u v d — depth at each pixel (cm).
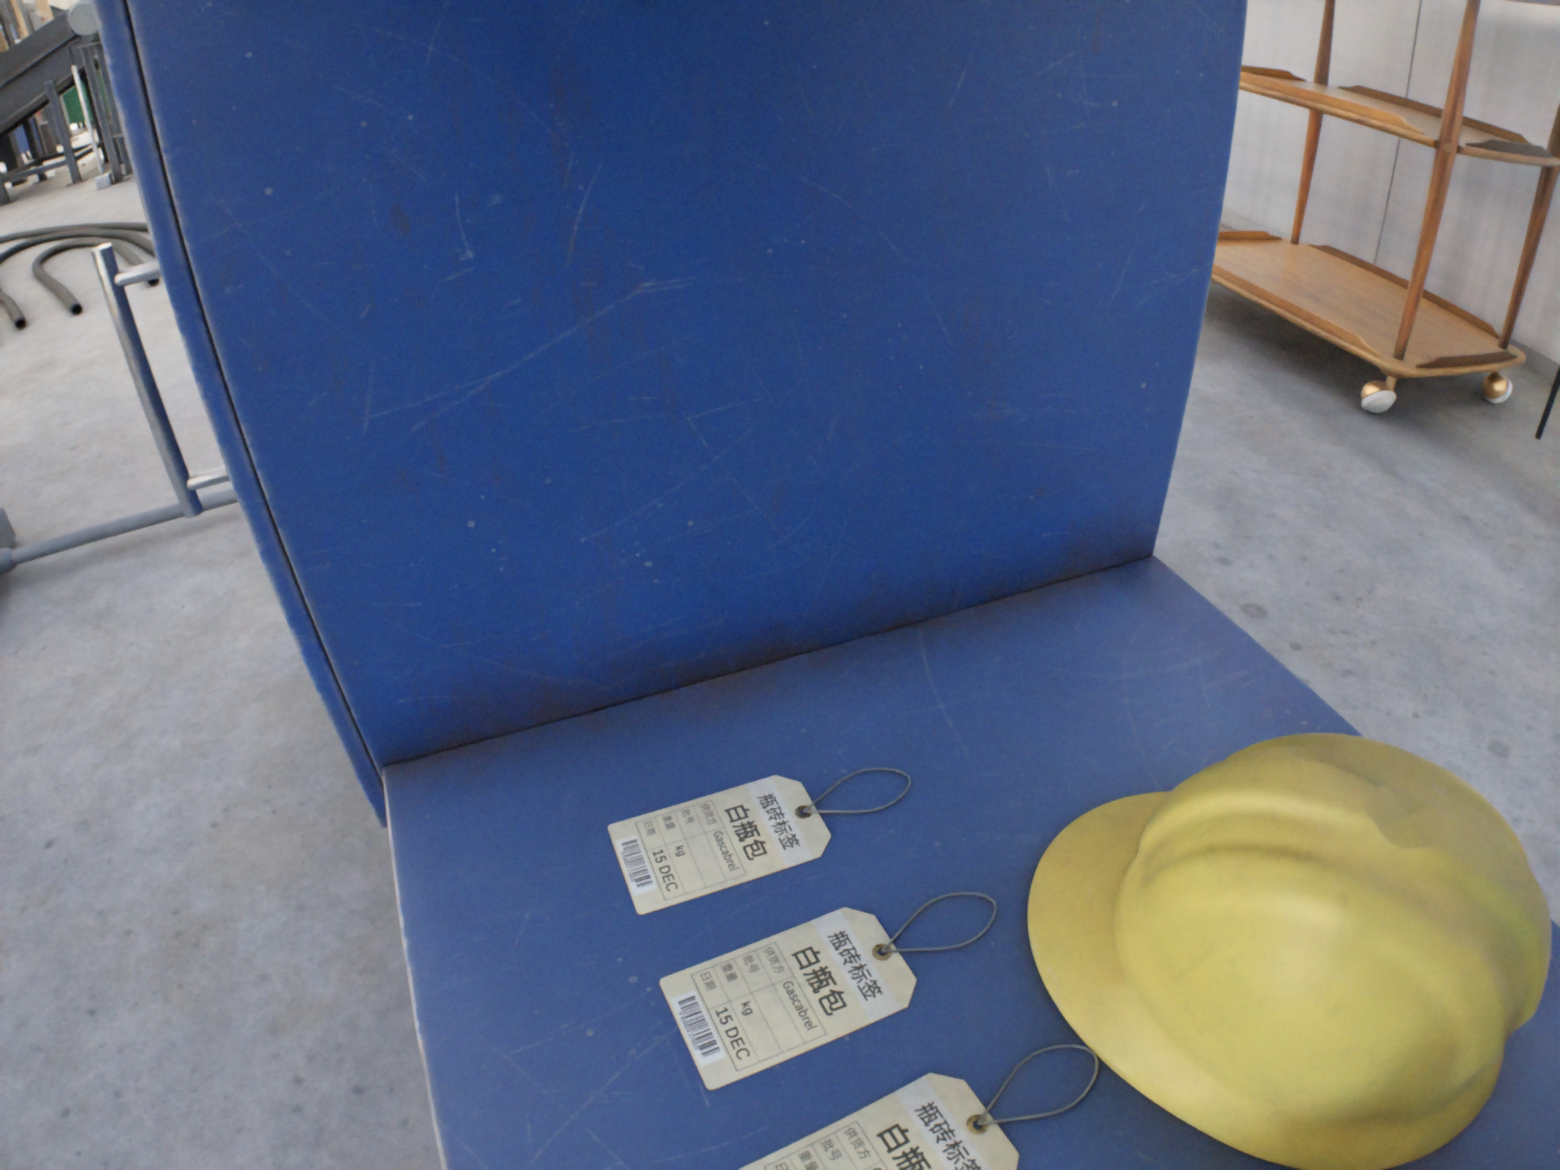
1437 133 120.3
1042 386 62.8
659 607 61.5
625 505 56.2
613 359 50.6
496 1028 45.2
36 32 395.6
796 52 44.2
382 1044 62.7
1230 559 109.1
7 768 83.8
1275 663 66.0
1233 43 52.1
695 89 43.6
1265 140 213.8
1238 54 52.7
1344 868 36.1
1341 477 125.1
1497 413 144.8
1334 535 113.1
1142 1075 41.1
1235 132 222.2
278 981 66.4
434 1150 56.3
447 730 60.7
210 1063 60.2
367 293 43.4
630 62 41.7
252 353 42.7
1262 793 39.9
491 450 50.9
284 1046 61.9
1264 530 114.2
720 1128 41.0
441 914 50.8
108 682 95.1
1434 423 140.3
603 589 59.0
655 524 57.7
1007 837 54.6
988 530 68.7
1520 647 94.0
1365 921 34.2
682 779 59.0
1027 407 63.4
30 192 450.9
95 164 504.3
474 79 39.5
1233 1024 37.5
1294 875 36.5
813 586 65.5
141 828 78.3
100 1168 52.3
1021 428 64.3
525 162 42.7
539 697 62.0
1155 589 73.7
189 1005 64.0
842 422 58.6
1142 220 57.8
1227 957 37.8
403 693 57.7
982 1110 41.2
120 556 116.2
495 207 43.5
